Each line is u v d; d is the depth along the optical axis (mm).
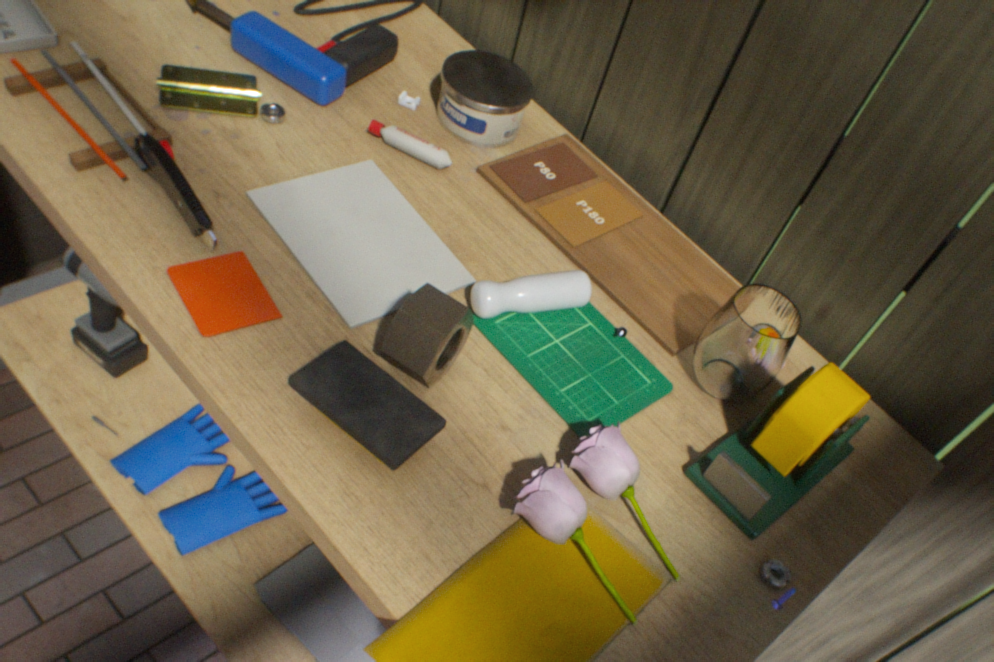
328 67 982
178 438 1528
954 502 971
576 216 997
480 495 766
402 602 692
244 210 883
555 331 896
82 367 1592
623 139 1065
